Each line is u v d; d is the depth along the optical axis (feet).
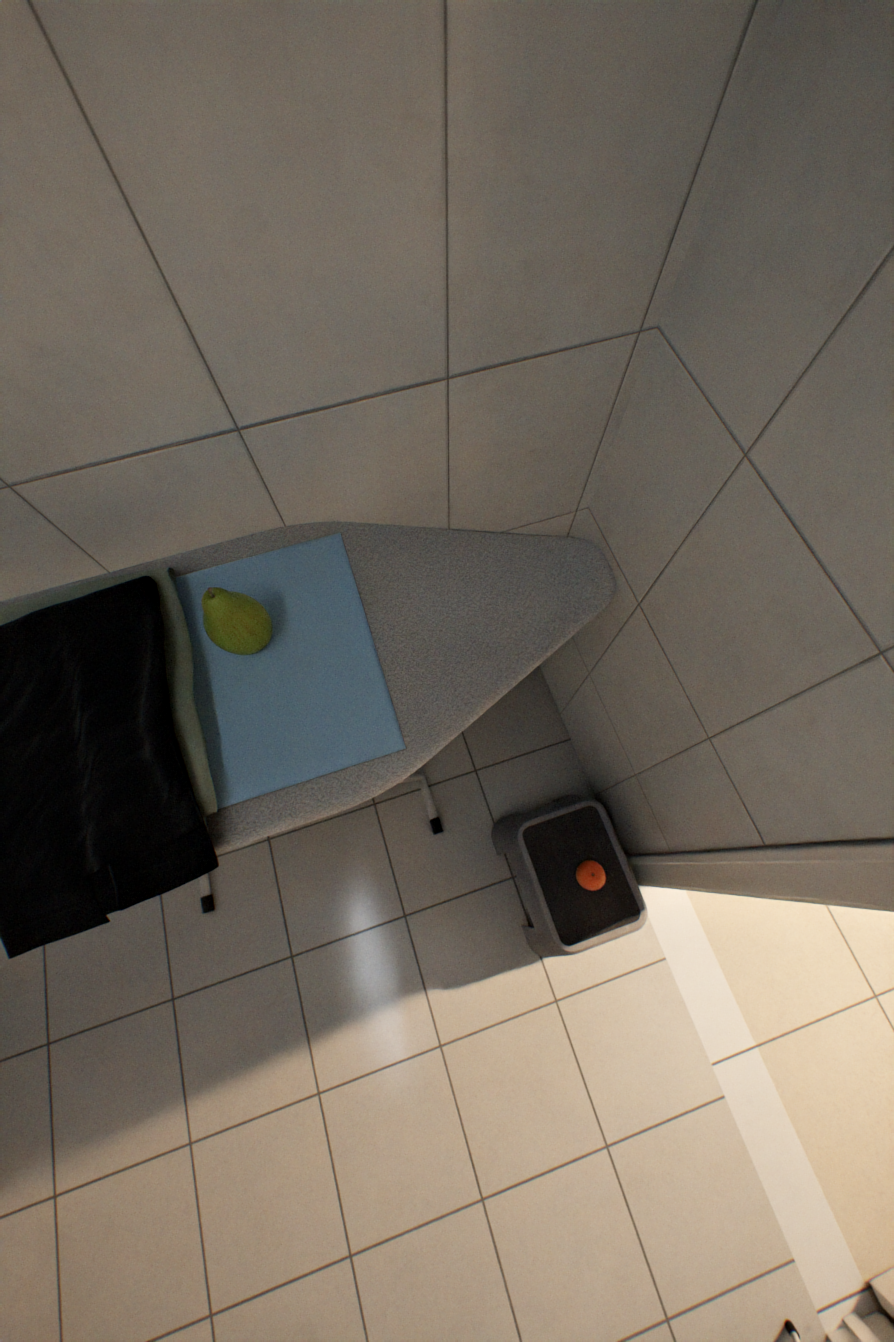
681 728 2.763
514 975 4.072
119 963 4.119
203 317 1.480
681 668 2.586
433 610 1.981
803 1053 3.878
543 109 1.299
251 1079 3.841
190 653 1.842
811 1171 3.631
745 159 1.467
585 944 3.502
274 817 1.710
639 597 2.776
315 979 4.070
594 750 4.212
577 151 1.403
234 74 1.084
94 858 1.572
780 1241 3.500
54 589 2.027
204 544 2.304
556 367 2.038
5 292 1.288
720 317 1.714
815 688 1.798
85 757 1.674
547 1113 3.757
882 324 1.258
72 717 1.741
